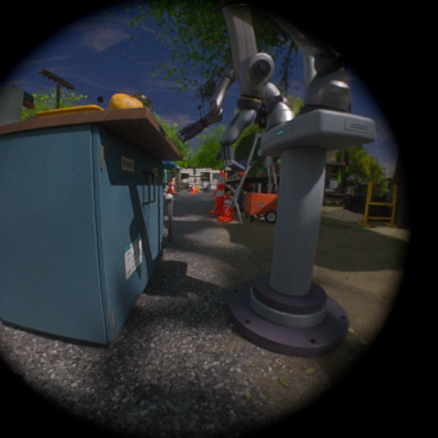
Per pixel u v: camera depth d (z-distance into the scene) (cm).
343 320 72.7
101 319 60.8
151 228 109.7
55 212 56.2
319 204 71.8
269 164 316.8
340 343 64.0
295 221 73.7
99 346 67.9
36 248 59.1
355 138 52.3
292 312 71.6
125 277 73.9
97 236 56.4
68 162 53.2
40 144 53.2
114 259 64.1
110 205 60.3
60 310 62.2
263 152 87.9
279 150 80.2
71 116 49.9
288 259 76.9
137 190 84.6
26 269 61.0
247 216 362.9
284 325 72.7
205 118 111.6
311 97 54.8
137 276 88.0
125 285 74.0
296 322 70.9
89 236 56.2
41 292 61.9
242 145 1038.4
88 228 55.8
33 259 60.0
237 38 45.7
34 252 59.5
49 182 54.8
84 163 52.7
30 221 57.7
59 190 54.9
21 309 64.6
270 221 312.4
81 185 53.9
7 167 55.6
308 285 77.9
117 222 65.7
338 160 1081.9
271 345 66.2
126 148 71.0
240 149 1043.0
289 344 63.2
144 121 50.3
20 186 56.1
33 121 51.2
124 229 71.8
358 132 51.3
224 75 103.7
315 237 74.1
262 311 79.0
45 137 52.7
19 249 60.0
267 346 67.1
